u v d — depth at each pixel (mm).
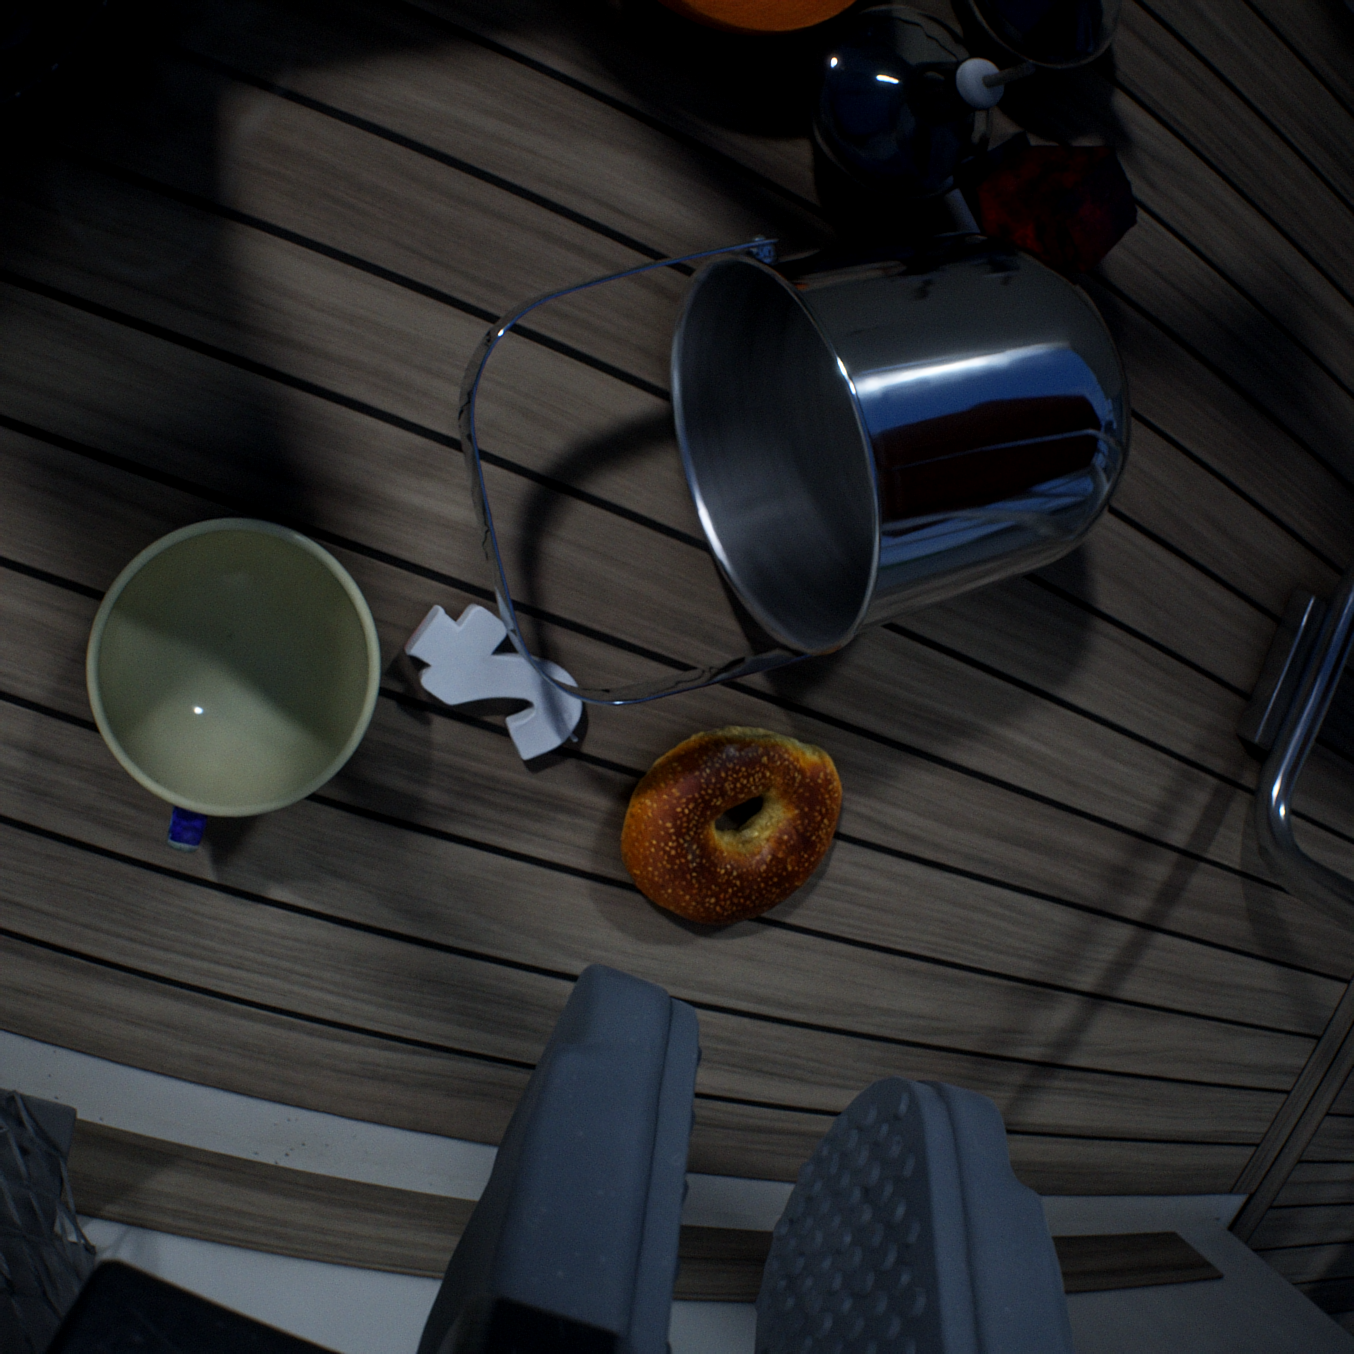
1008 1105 706
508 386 464
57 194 370
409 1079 537
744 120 465
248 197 400
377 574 466
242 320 415
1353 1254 1043
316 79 395
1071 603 606
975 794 617
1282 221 594
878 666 569
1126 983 716
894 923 621
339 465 447
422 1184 553
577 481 487
